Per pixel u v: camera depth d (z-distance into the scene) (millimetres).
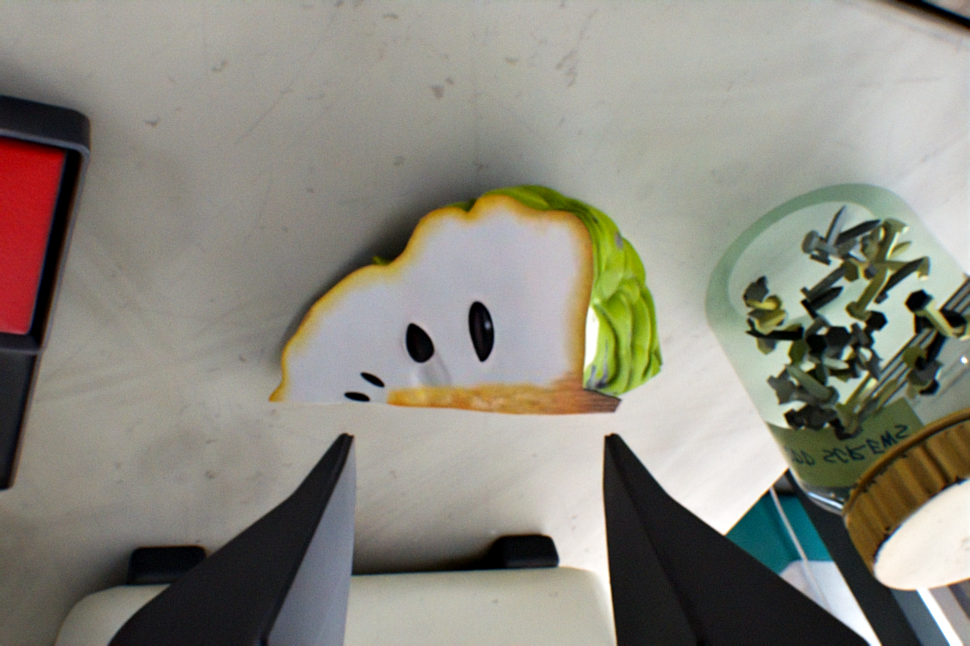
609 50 275
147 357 315
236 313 311
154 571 375
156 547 383
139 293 296
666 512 163
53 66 241
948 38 302
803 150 319
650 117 295
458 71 268
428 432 376
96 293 292
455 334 286
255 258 297
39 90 244
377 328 300
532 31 265
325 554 167
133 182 269
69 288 288
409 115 275
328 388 315
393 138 279
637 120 295
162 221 280
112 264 286
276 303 312
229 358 324
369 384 307
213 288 301
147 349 312
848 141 321
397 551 428
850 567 1944
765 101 301
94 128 255
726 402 409
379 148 280
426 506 410
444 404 293
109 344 307
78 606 358
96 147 259
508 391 281
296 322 319
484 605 401
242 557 150
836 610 1979
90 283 289
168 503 368
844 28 289
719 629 131
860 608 1912
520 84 276
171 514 373
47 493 349
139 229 280
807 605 137
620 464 182
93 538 372
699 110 298
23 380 304
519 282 272
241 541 155
